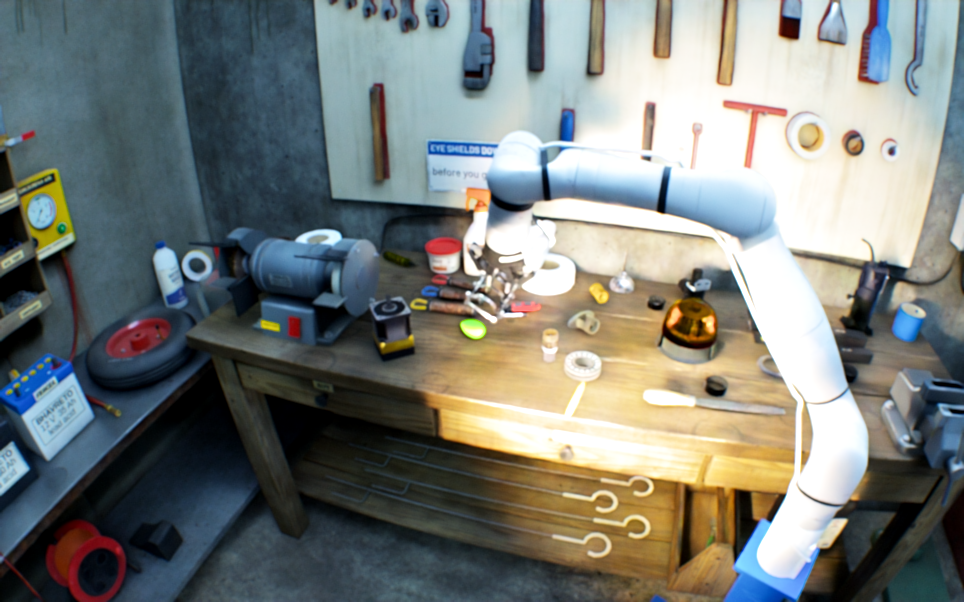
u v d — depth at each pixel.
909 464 0.822
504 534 1.536
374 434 1.934
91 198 1.380
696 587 1.283
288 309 1.221
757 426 0.954
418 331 1.283
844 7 0.986
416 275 1.555
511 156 0.689
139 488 1.621
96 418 1.140
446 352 1.204
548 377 1.118
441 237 1.662
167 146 1.669
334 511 1.830
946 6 0.866
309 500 1.870
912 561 1.370
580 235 1.524
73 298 1.322
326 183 1.690
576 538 1.515
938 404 0.742
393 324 1.137
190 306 1.676
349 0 1.339
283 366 1.184
